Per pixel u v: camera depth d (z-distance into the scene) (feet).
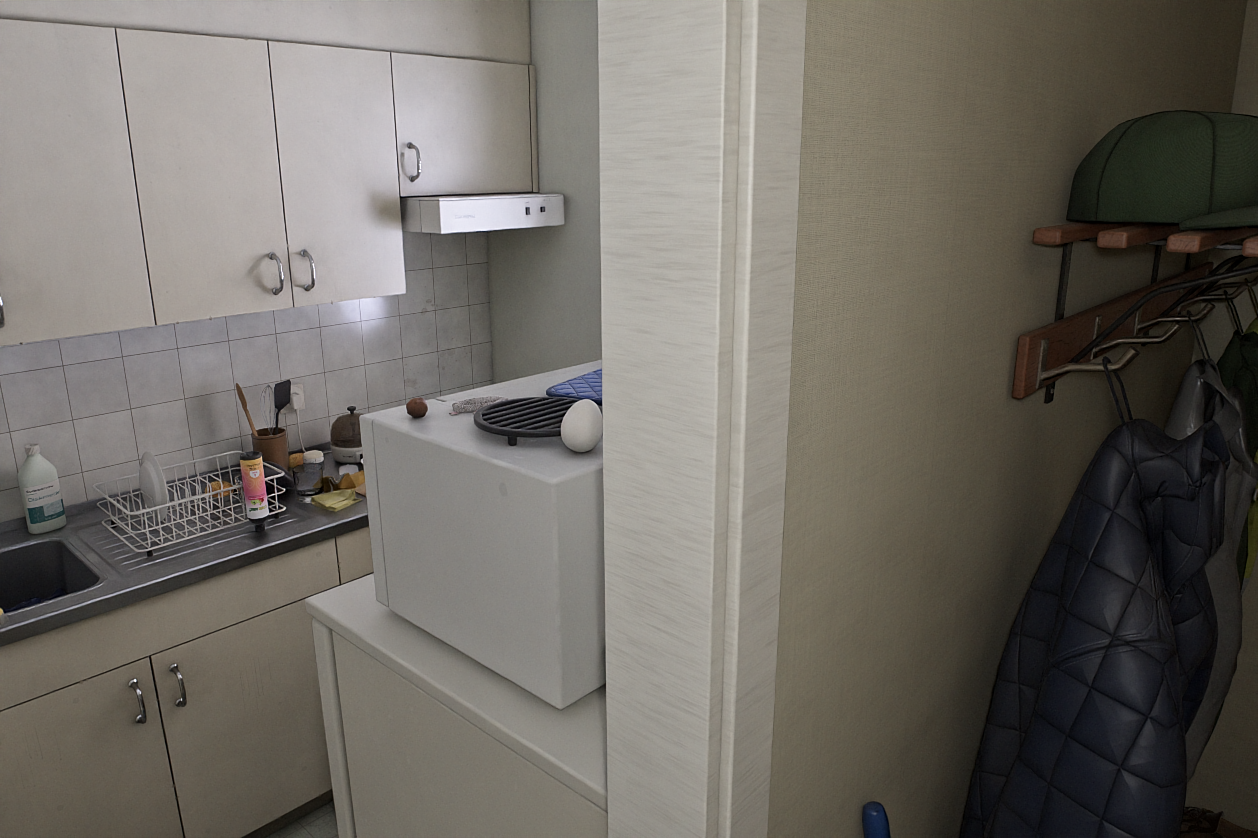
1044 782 2.870
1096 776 2.727
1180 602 3.147
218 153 7.204
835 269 2.085
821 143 1.942
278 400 8.436
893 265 2.305
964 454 2.942
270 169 7.551
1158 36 3.838
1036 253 3.119
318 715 7.853
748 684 2.061
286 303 7.886
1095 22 3.169
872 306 2.258
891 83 2.126
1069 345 3.412
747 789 2.156
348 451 8.983
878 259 2.237
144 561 6.868
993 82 2.577
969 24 2.389
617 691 2.230
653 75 1.756
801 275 1.978
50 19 6.206
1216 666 4.108
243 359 8.682
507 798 3.056
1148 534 2.984
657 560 2.033
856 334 2.222
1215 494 2.915
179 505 8.027
